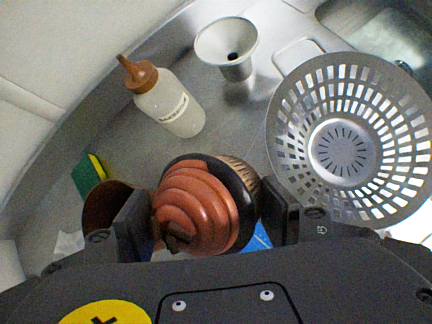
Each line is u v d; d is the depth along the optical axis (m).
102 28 0.327
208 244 0.103
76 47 0.321
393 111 0.330
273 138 0.269
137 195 0.108
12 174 0.400
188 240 0.096
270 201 0.108
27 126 0.357
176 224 0.099
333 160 0.324
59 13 0.254
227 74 0.394
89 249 0.067
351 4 0.472
